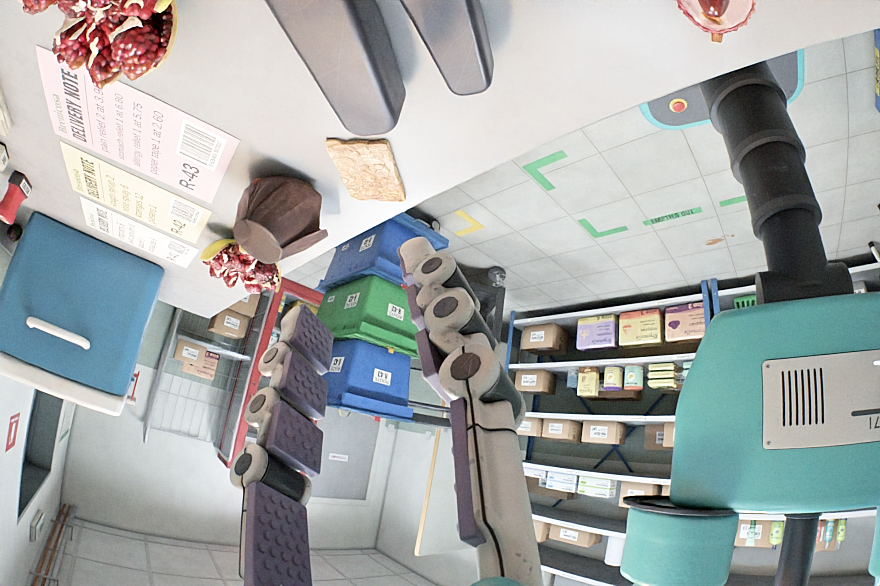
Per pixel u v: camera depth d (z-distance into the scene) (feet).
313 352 0.488
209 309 3.214
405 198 1.061
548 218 6.102
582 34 0.517
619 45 0.515
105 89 0.723
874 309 0.846
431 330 0.343
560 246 6.865
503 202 5.936
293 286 11.487
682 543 1.062
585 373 8.404
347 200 1.145
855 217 3.732
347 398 4.956
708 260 6.129
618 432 7.484
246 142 0.927
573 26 0.507
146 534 8.234
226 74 0.700
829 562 3.738
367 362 5.388
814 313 1.023
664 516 1.153
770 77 1.478
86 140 0.941
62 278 1.706
